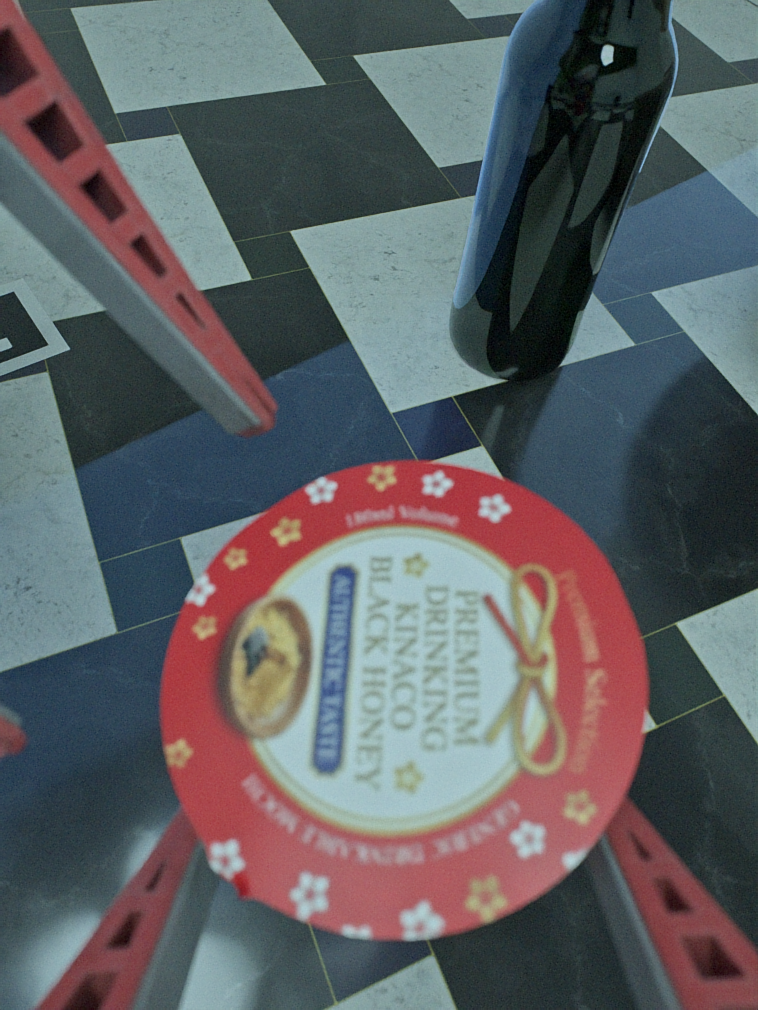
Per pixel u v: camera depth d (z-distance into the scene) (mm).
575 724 102
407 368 346
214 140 432
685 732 262
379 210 410
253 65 482
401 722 105
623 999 216
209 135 435
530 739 101
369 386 338
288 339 350
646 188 444
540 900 228
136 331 113
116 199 105
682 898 88
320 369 341
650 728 261
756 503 321
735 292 398
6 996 203
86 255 104
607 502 314
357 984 212
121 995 80
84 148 101
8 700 247
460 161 443
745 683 274
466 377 346
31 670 253
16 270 359
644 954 82
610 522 308
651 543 304
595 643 107
